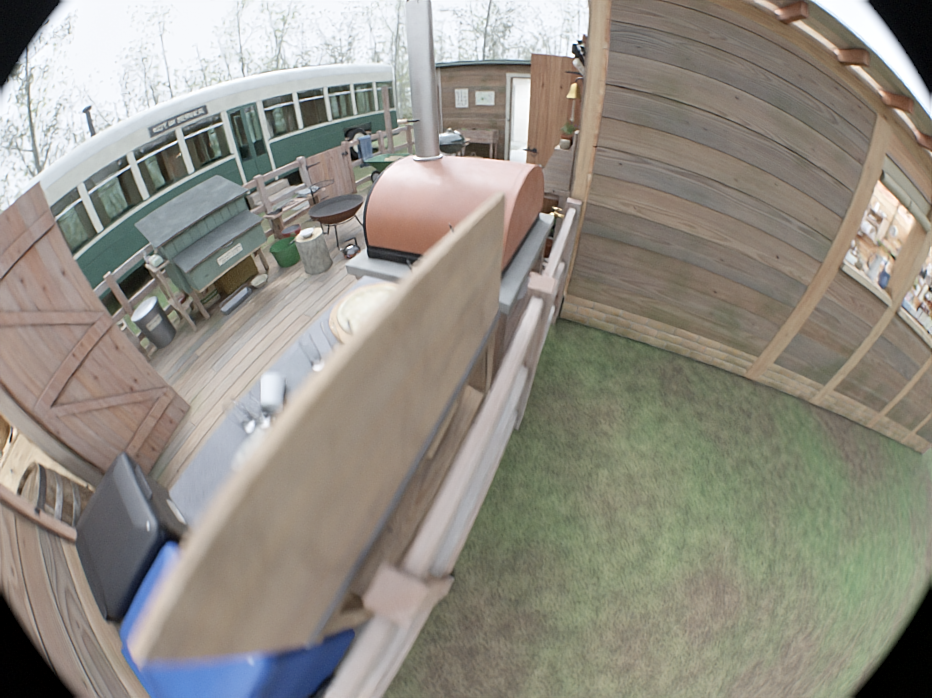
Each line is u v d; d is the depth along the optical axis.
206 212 2.062
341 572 0.437
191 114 2.795
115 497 0.463
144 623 0.087
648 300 1.865
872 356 0.911
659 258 1.634
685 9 0.587
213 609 0.166
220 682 0.221
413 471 0.654
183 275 2.062
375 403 0.423
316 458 0.320
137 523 0.439
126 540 0.386
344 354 0.332
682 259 1.552
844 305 0.969
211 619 0.160
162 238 1.744
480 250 0.660
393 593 0.395
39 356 0.492
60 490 0.428
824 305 1.090
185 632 0.122
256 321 2.405
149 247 1.990
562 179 1.982
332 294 2.627
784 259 1.144
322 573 0.375
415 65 0.928
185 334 2.324
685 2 0.555
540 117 2.314
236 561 0.207
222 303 2.653
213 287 2.597
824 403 1.424
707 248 1.420
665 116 1.067
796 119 0.626
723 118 0.900
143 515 0.467
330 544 0.385
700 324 1.763
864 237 2.110
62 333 0.655
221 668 0.249
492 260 0.771
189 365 2.026
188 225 1.915
